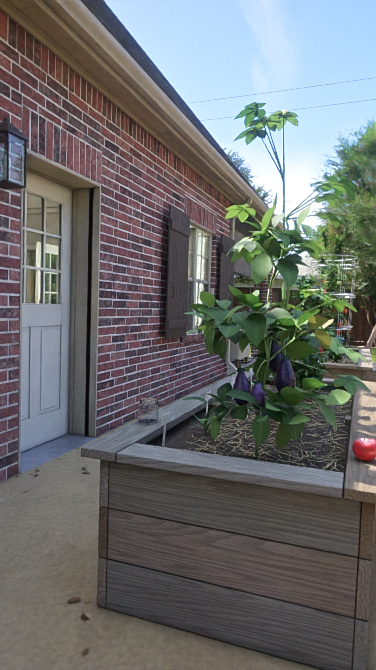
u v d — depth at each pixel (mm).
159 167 4843
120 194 4113
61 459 3363
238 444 2014
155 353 5002
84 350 3918
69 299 3921
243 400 1778
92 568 1993
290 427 1635
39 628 1617
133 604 1687
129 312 4397
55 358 3789
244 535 1537
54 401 3806
